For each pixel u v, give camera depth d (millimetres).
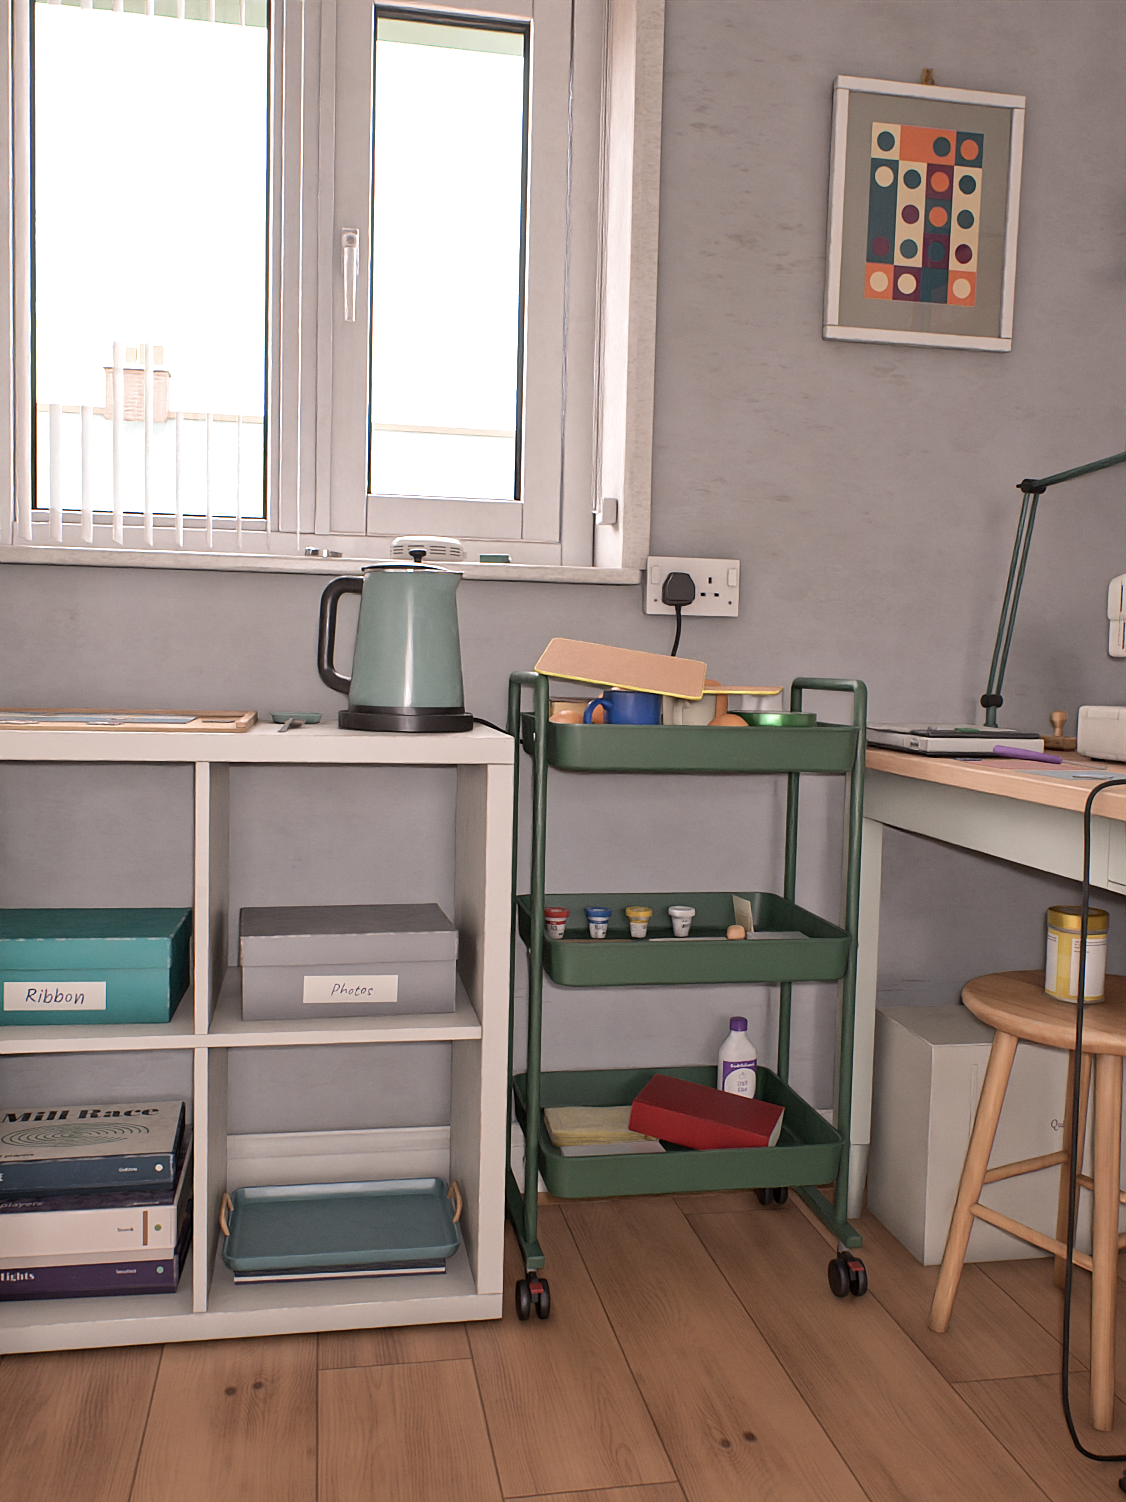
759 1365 1584
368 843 1979
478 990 1680
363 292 2117
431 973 1690
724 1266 1843
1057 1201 1892
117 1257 1611
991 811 1580
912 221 2056
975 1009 1587
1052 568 2158
